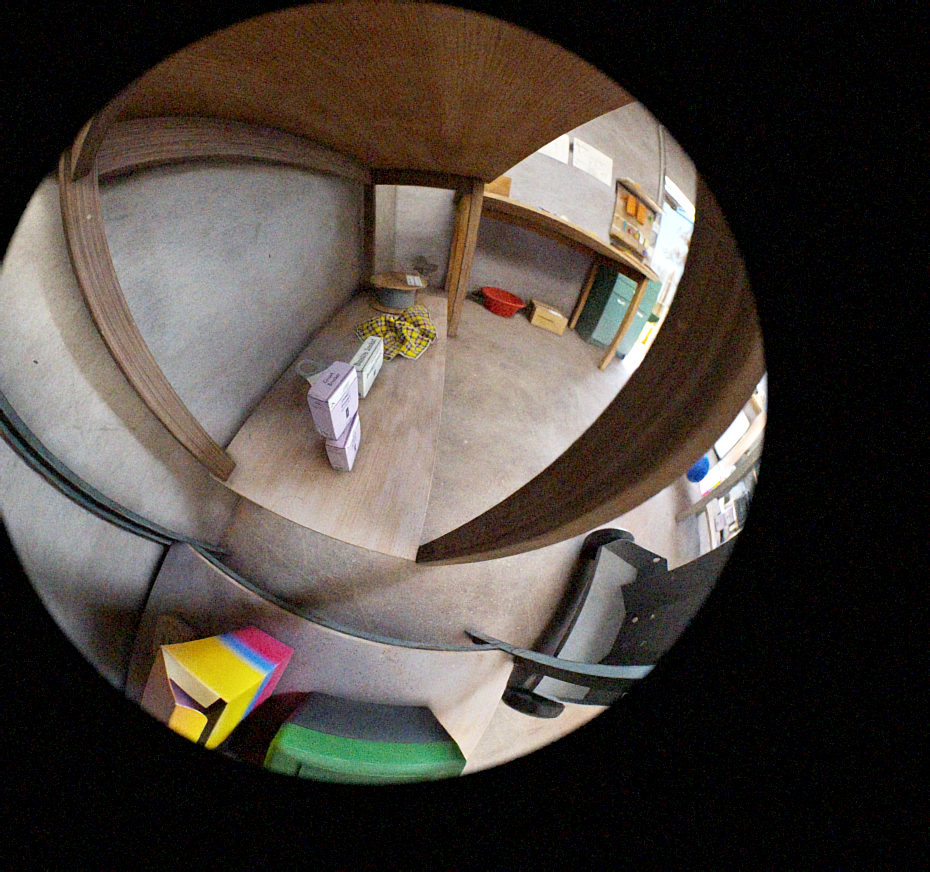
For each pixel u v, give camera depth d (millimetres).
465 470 618
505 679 95
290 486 385
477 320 1342
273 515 508
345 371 324
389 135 290
